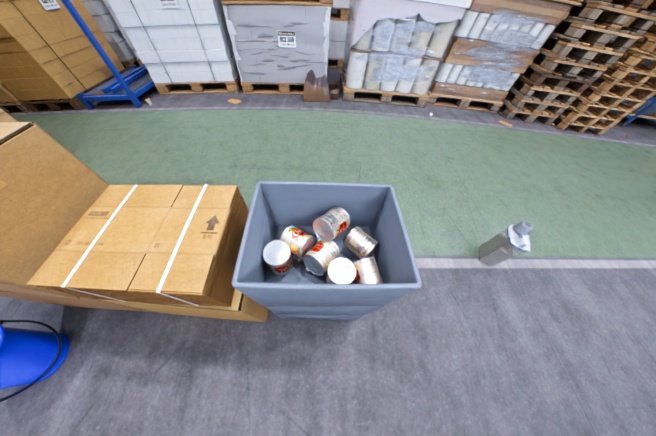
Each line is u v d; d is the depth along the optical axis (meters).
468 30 1.753
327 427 0.677
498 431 0.667
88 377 0.715
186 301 0.492
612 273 1.081
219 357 0.795
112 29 2.576
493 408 0.710
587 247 1.195
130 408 0.671
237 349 0.817
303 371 0.782
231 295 0.560
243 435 0.652
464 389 0.749
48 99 2.003
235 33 1.849
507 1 1.550
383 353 0.829
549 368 0.789
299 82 2.265
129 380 0.722
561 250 1.173
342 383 0.761
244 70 2.148
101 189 0.592
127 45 2.846
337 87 2.600
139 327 0.840
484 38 1.795
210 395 0.716
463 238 1.202
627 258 1.152
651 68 1.645
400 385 0.759
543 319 0.916
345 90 2.219
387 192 0.522
